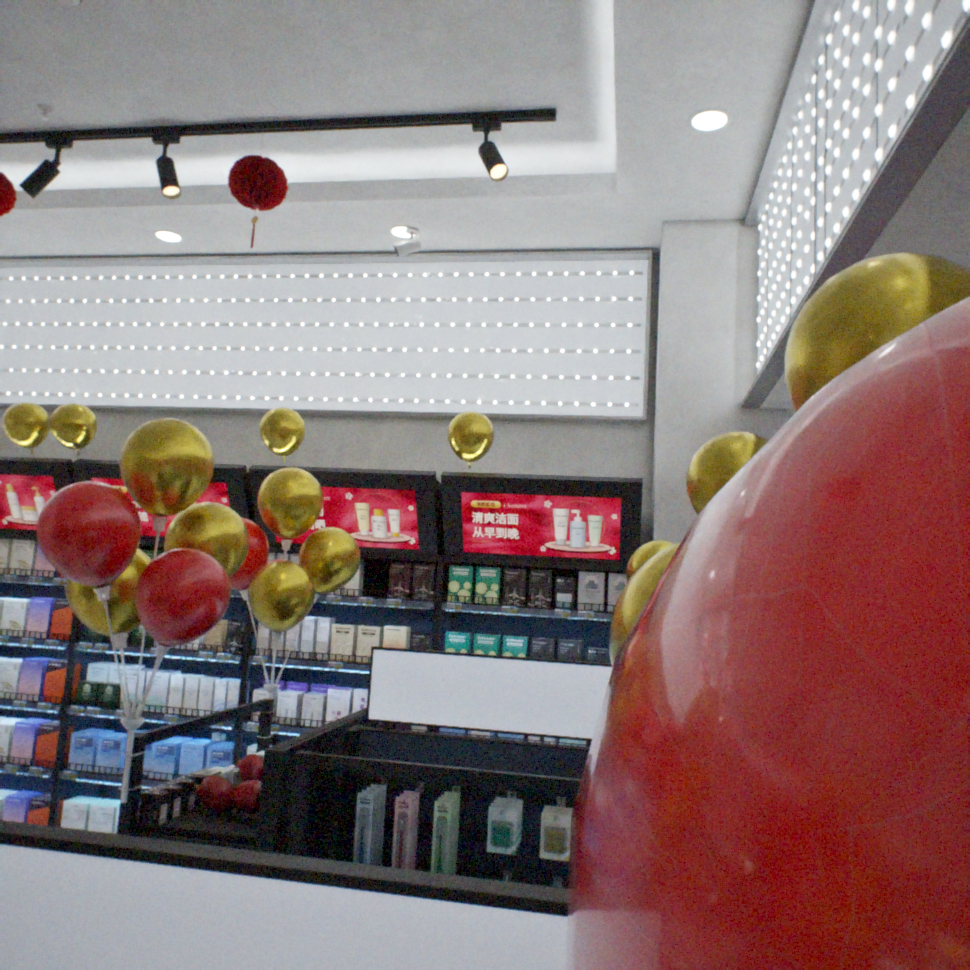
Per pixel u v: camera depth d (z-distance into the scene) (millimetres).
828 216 2422
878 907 63
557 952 476
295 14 2910
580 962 104
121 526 1904
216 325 4611
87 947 524
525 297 4330
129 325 4705
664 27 2571
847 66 2259
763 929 72
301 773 1943
